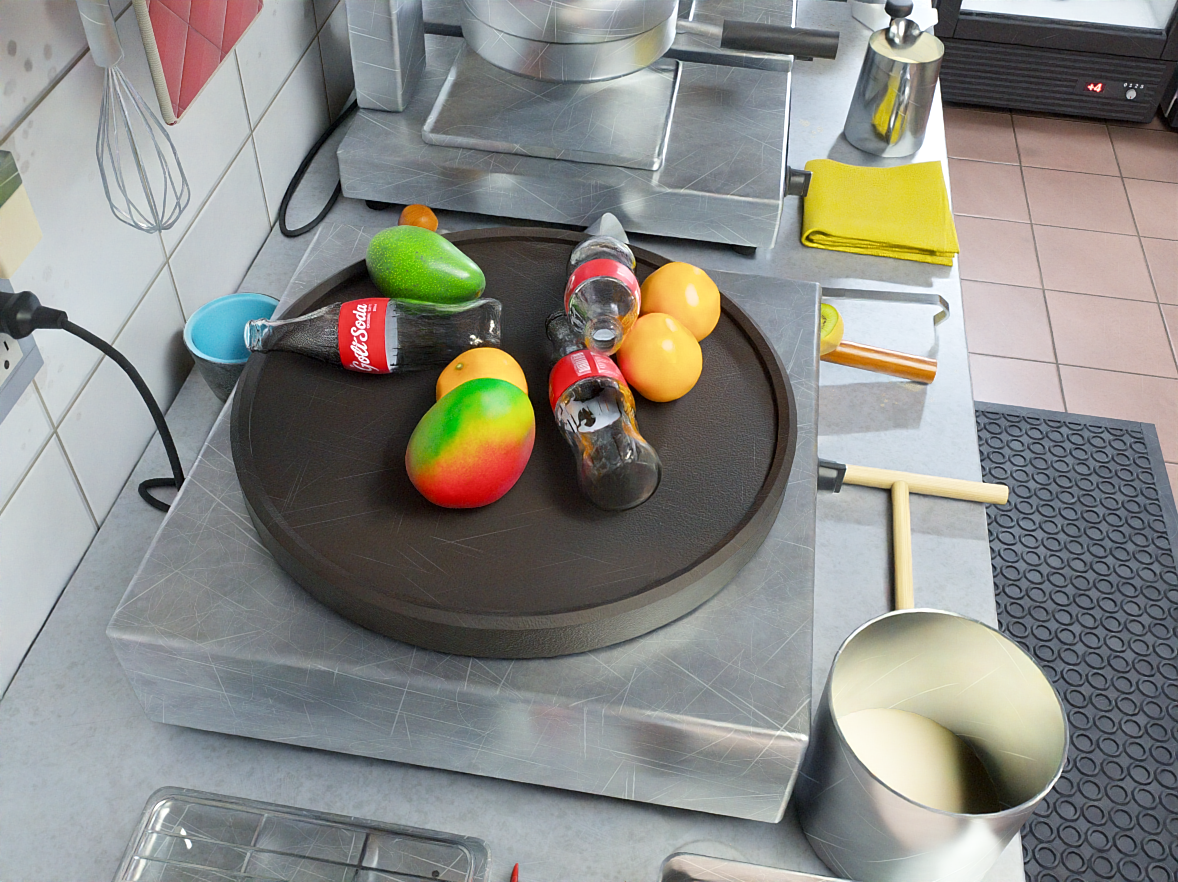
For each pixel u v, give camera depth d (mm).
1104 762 1766
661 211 1114
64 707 782
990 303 2528
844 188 1215
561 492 727
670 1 1056
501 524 707
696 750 668
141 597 696
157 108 905
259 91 1098
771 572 723
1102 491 2152
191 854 712
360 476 731
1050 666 1883
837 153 1282
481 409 660
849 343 1016
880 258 1153
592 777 712
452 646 666
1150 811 1713
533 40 1030
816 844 719
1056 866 1652
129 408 927
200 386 998
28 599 817
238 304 973
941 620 705
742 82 1235
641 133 1154
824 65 1416
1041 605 1965
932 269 1143
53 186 778
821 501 930
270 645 675
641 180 1103
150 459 939
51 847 716
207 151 1004
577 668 671
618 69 1056
